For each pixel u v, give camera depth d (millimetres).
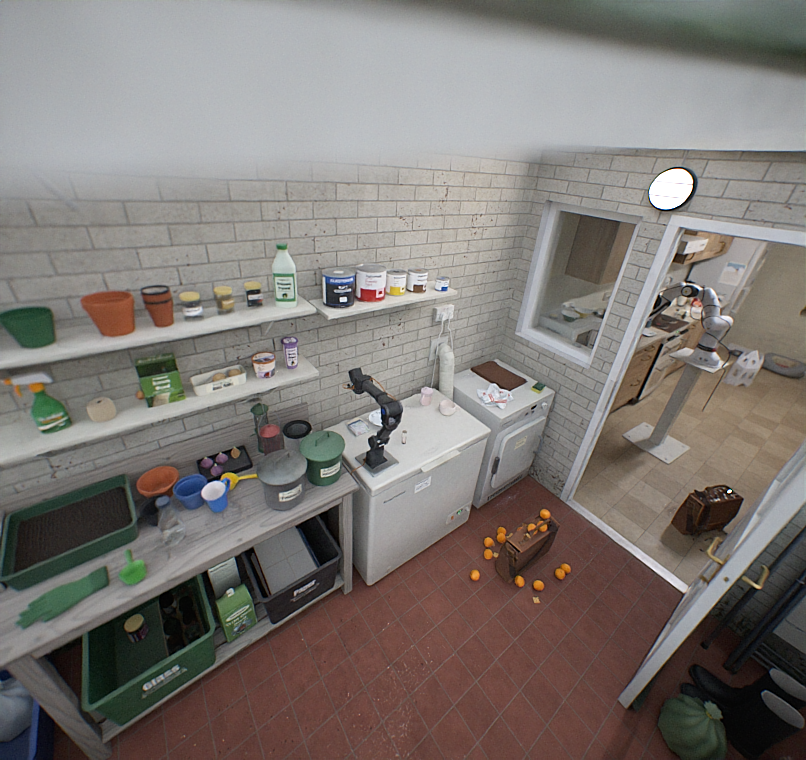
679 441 3637
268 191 1489
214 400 1524
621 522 2752
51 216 1153
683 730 1632
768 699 1634
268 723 1656
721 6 288
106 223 1234
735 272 4740
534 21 240
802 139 1476
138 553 1374
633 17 294
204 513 1543
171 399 1482
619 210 2074
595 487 3038
